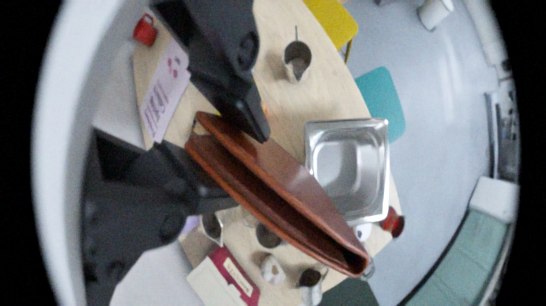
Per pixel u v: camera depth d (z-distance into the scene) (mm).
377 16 900
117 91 335
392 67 920
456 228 811
